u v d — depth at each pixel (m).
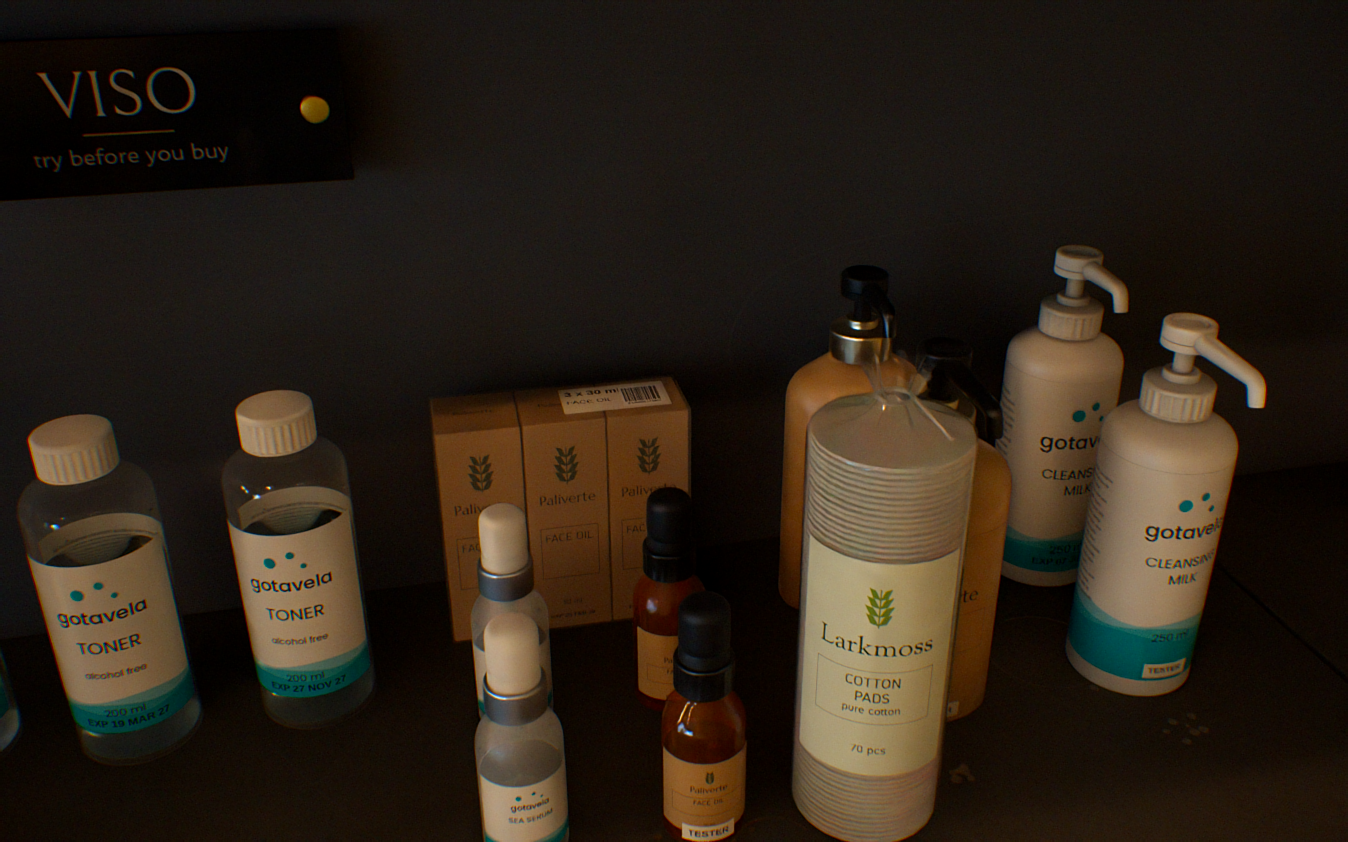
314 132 0.516
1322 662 0.588
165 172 0.508
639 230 0.590
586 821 0.495
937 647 0.447
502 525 0.503
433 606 0.625
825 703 0.460
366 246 0.562
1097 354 0.594
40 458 0.470
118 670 0.500
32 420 0.559
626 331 0.611
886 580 0.427
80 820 0.494
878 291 0.548
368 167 0.547
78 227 0.528
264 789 0.510
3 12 0.487
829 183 0.604
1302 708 0.558
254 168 0.516
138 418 0.570
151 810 0.499
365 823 0.493
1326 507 0.716
